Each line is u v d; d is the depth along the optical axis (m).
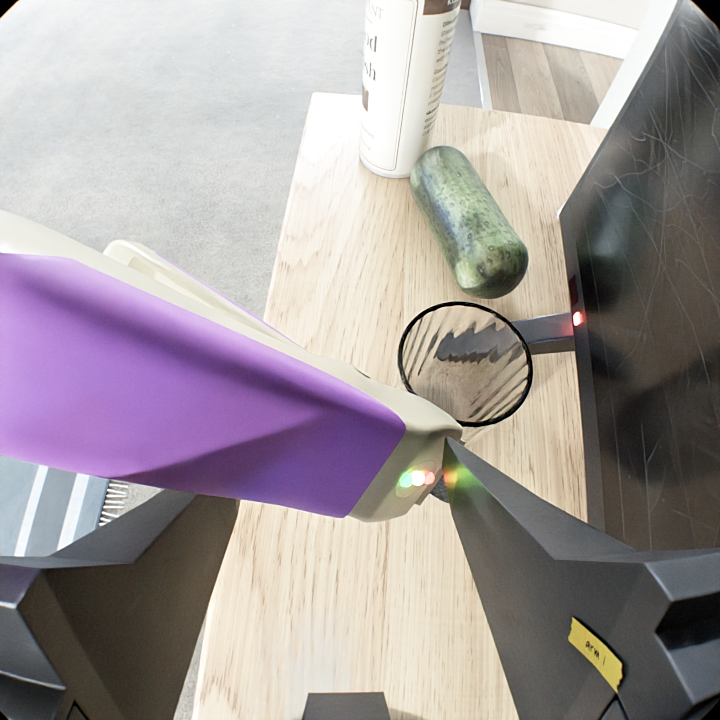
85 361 0.054
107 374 0.057
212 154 1.179
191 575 0.088
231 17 1.511
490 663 0.233
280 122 1.242
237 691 0.223
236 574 0.249
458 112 0.428
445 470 0.123
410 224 0.363
